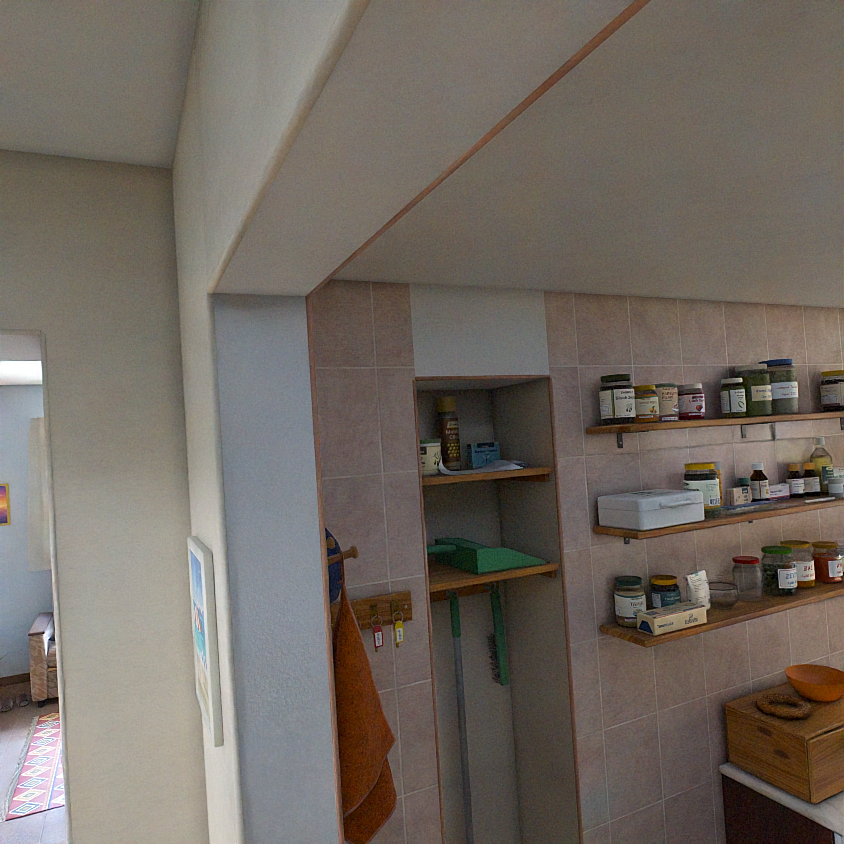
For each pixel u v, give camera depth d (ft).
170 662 4.119
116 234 4.104
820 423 7.133
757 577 6.562
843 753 5.582
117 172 4.124
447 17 1.118
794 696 6.038
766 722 5.745
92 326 4.019
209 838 4.145
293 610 3.007
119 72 3.167
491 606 6.092
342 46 1.172
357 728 3.262
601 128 2.624
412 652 4.856
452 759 6.044
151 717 4.055
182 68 3.170
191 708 4.160
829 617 7.038
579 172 3.058
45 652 15.737
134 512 4.071
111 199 4.101
